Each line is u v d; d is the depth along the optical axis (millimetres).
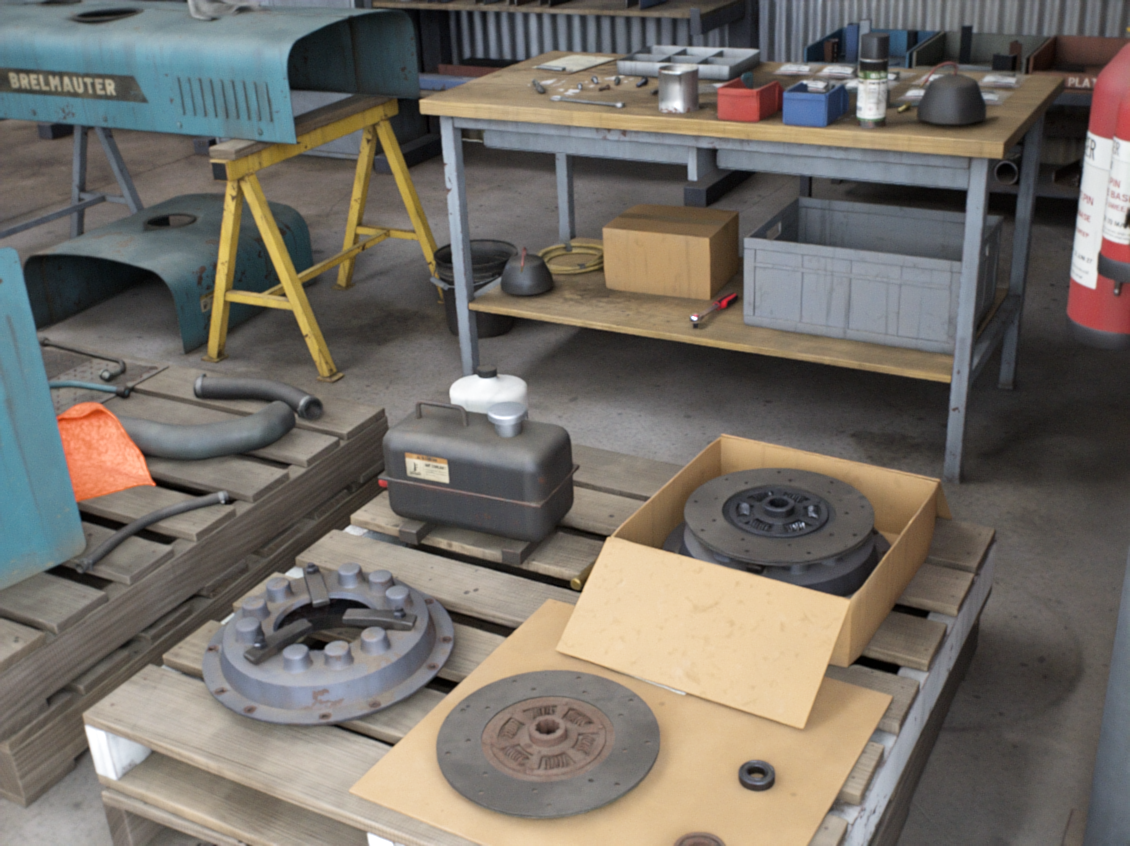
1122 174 1902
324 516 3017
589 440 3577
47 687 2368
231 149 3759
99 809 2350
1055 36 5035
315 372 4086
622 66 3669
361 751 2013
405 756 1988
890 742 2008
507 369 4038
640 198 5620
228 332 4427
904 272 3249
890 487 2466
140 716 2115
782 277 3409
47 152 6868
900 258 3235
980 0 5281
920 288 3246
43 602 2432
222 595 2742
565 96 3476
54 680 2379
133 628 2530
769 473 2481
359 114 4285
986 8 5294
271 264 4593
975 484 3262
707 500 2399
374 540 2578
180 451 2887
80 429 2974
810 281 3377
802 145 3110
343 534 2604
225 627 2266
